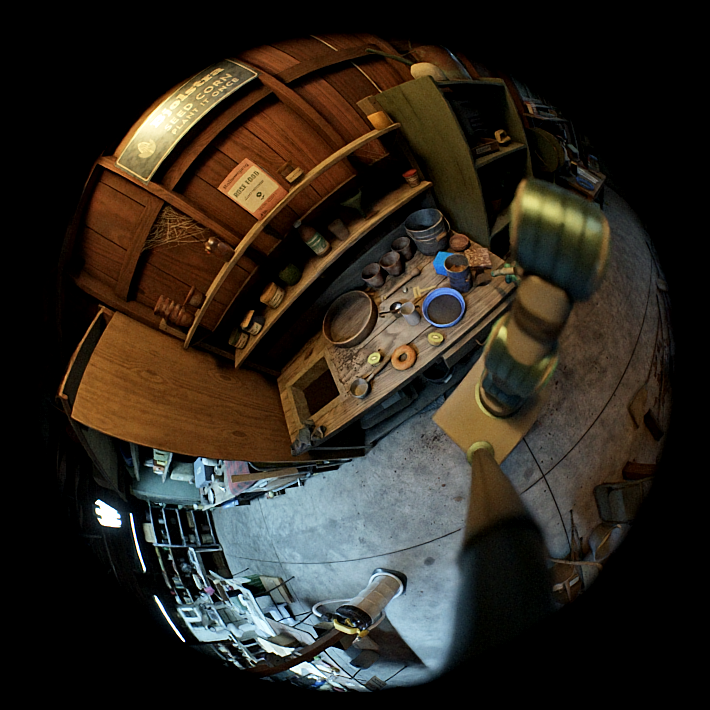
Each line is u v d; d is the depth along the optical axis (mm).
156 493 1266
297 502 1852
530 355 178
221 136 299
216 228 564
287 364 1232
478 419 524
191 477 1674
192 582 1337
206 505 1597
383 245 924
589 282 65
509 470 963
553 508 617
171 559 1383
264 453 900
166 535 1744
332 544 1449
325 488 1732
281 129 390
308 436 887
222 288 848
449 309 736
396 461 1470
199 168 368
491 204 596
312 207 739
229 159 409
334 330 1082
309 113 327
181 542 1979
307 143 486
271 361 1224
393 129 363
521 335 177
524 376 197
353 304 1066
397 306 887
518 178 502
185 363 794
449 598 679
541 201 69
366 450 1649
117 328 464
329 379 1097
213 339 898
